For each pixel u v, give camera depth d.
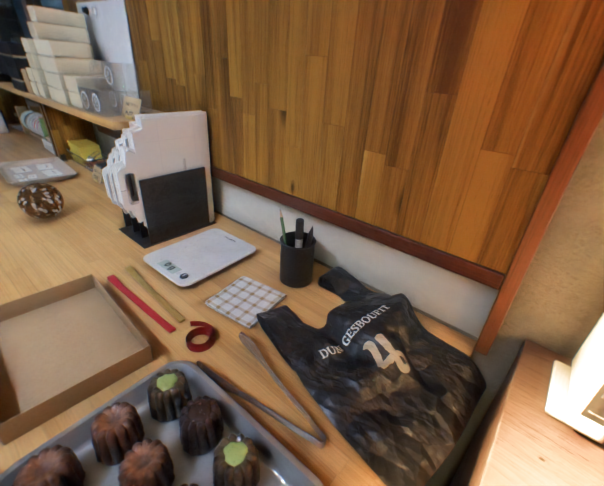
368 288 0.721
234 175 0.859
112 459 0.376
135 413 0.393
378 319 0.573
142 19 0.899
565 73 0.387
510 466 0.363
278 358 0.537
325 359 0.528
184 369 0.482
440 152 0.506
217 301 0.643
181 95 0.900
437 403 0.476
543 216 0.441
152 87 0.983
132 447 0.358
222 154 0.868
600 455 0.382
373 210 0.620
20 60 1.128
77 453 0.396
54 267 0.725
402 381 0.497
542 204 0.437
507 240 0.485
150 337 0.561
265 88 0.694
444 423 0.453
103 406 0.417
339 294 0.692
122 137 0.767
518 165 0.445
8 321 0.575
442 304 0.626
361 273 0.733
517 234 0.474
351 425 0.438
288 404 0.466
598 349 0.396
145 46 0.934
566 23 0.374
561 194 0.421
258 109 0.728
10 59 1.139
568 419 0.397
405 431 0.436
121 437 0.371
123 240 0.845
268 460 0.395
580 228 0.453
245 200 0.921
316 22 0.568
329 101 0.604
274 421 0.443
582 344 0.499
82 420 0.401
